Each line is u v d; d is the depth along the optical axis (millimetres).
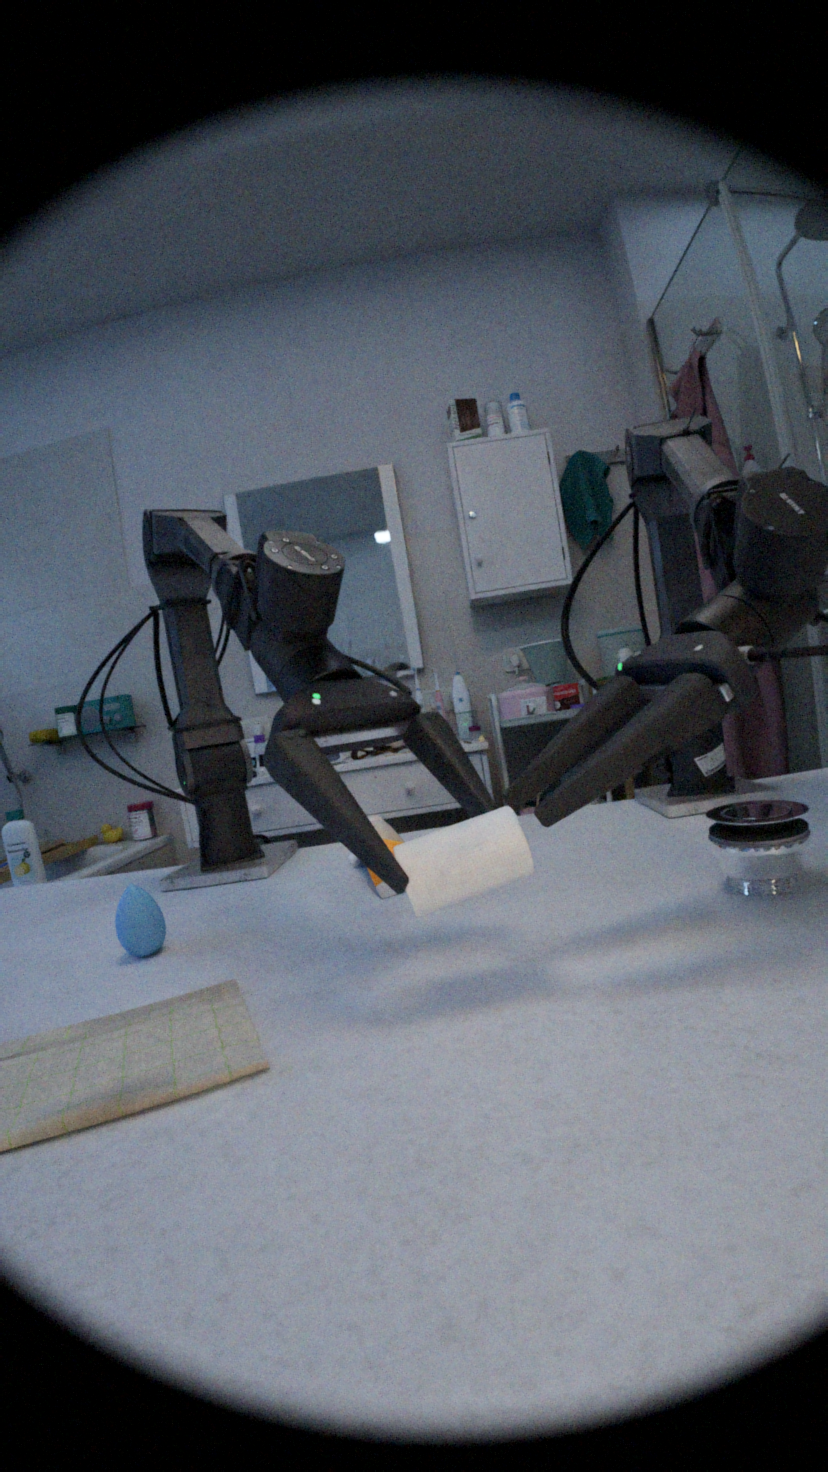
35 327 1879
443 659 2069
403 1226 185
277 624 424
